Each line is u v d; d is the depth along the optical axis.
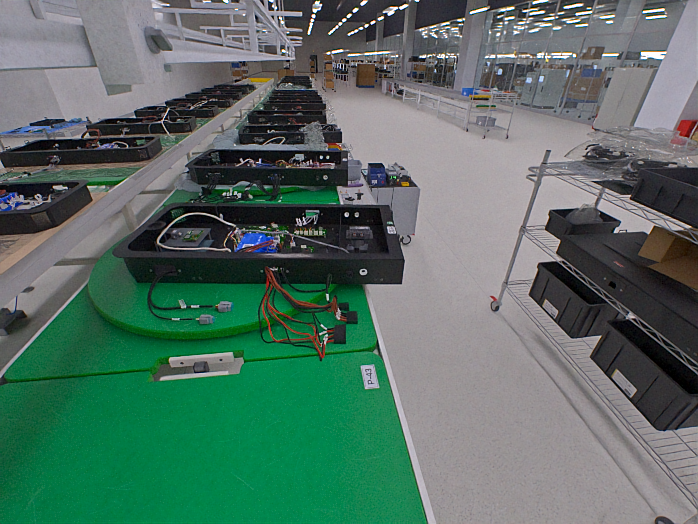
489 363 1.844
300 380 0.792
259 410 0.723
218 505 0.567
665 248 1.315
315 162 2.116
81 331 0.919
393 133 7.593
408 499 0.579
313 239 1.320
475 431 1.502
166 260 1.005
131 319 0.905
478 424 1.532
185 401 0.738
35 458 0.625
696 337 1.028
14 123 6.555
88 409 0.716
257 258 1.006
